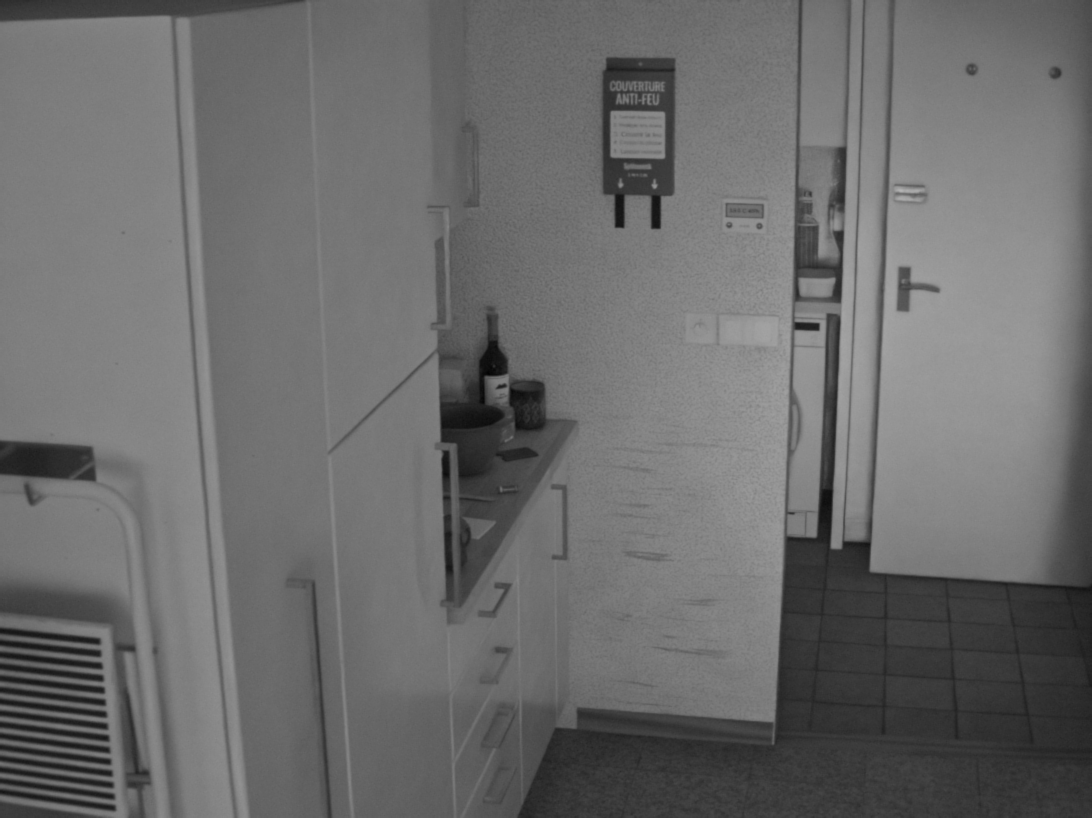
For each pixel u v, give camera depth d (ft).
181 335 6.057
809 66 17.667
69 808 6.351
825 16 17.467
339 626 7.811
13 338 6.215
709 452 13.371
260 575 6.714
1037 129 15.902
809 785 13.346
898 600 17.030
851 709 14.663
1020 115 15.903
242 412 6.435
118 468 6.287
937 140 16.182
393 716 8.789
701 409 13.275
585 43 12.578
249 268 6.428
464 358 13.568
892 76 16.931
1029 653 15.698
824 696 14.922
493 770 11.368
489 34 12.711
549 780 13.514
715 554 13.628
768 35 12.269
